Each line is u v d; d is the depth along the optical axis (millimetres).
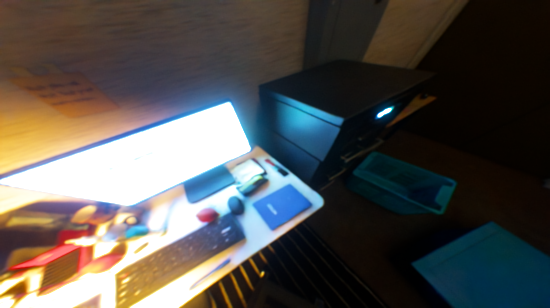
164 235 560
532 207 1076
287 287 905
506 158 1290
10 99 326
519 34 905
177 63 434
